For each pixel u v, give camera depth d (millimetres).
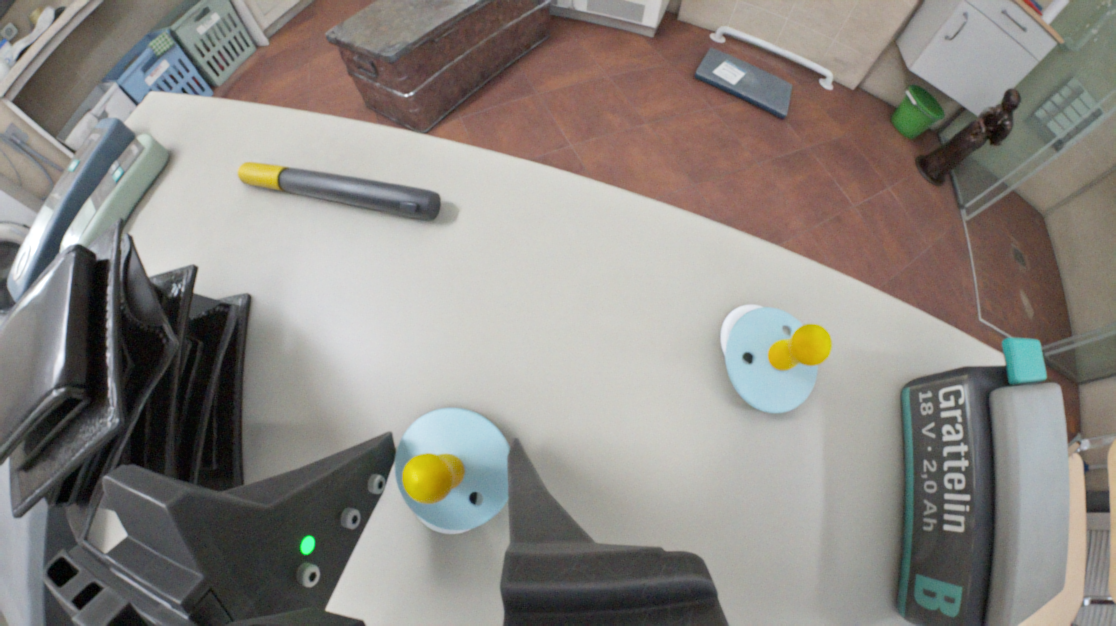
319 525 71
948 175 1282
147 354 73
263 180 153
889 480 119
